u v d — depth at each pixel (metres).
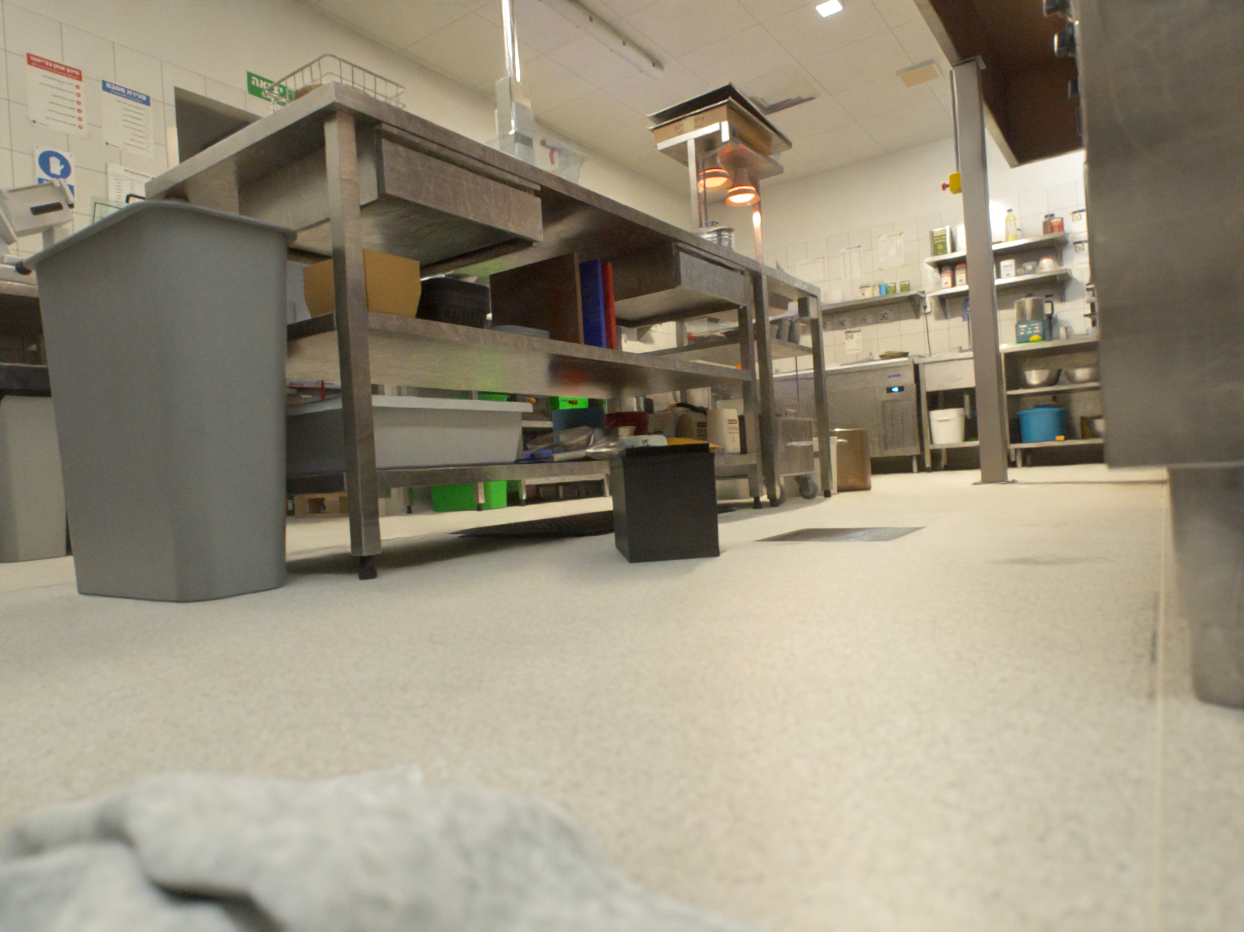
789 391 6.771
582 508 3.801
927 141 6.675
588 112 5.734
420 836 0.273
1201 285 0.471
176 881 0.244
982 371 3.610
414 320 1.557
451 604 1.090
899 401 6.249
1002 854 0.328
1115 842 0.332
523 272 2.251
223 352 1.310
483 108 5.371
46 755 0.540
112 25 3.457
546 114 5.723
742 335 2.839
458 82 5.182
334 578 1.500
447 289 1.675
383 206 1.595
